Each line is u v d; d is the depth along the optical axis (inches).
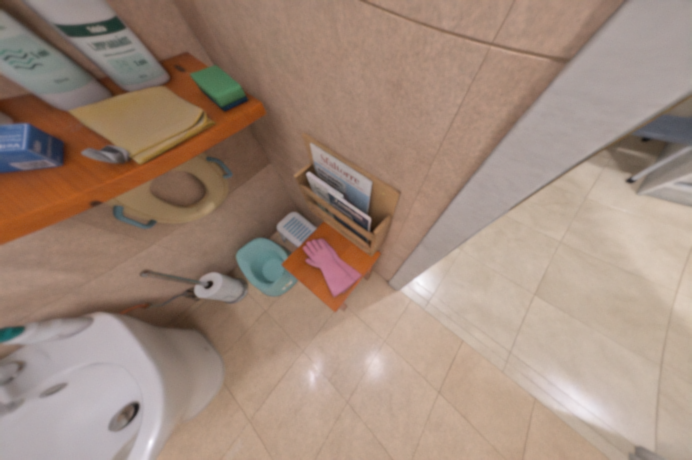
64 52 18.50
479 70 8.69
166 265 33.72
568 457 34.31
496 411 35.83
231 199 35.15
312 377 37.59
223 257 41.91
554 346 39.85
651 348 40.34
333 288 27.13
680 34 6.08
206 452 34.47
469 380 37.36
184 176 27.86
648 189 52.26
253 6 14.33
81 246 25.39
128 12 19.32
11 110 17.58
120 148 15.17
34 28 17.57
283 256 42.57
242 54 18.81
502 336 40.31
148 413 24.26
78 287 27.79
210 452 34.44
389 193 18.15
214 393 36.64
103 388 29.39
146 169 15.95
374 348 39.36
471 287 44.27
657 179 52.70
